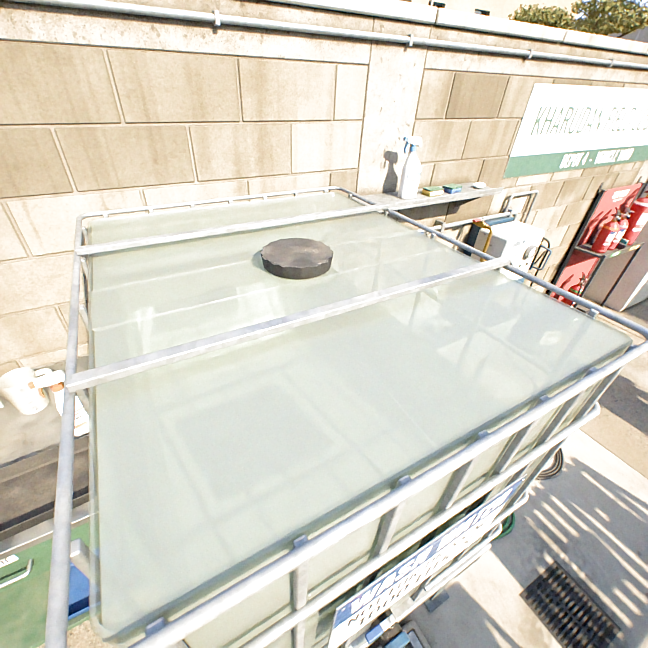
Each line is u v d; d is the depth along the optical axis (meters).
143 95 1.080
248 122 1.273
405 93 1.511
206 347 0.548
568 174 2.478
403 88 1.493
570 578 1.636
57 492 0.367
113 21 0.961
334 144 1.480
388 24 1.321
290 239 0.905
